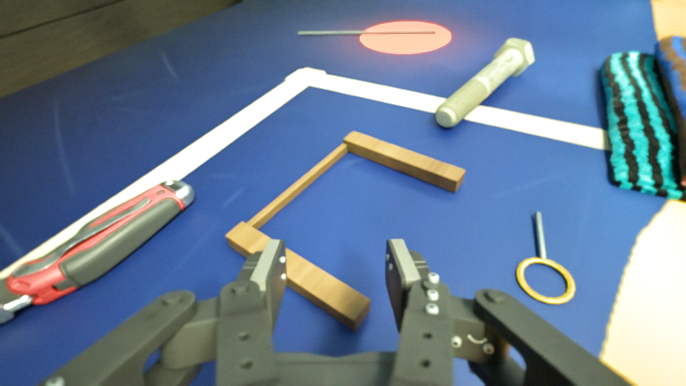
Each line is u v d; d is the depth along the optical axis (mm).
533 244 215
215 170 290
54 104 399
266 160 296
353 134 295
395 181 266
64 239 243
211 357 106
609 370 79
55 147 331
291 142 314
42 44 935
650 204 234
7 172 306
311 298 191
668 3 522
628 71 331
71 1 964
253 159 298
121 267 222
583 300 187
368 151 282
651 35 439
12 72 898
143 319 95
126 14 1095
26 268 199
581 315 181
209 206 258
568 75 375
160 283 211
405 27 518
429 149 293
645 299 185
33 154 325
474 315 106
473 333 104
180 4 1241
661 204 233
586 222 226
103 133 345
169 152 314
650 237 214
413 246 220
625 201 237
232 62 459
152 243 235
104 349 84
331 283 190
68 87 432
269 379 69
